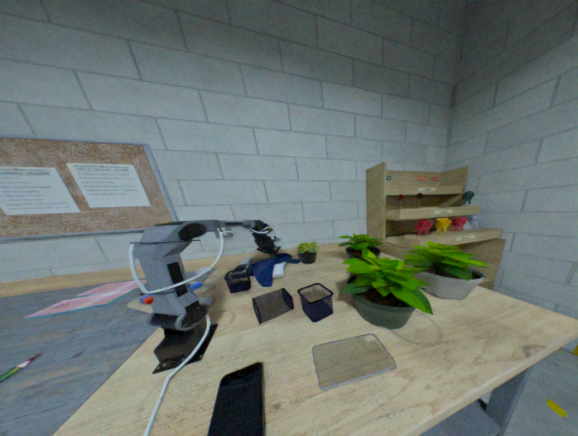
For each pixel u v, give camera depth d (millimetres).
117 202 621
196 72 609
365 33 752
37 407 211
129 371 257
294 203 855
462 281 362
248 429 172
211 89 635
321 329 327
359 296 330
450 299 404
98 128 568
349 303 413
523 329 300
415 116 945
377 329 319
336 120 812
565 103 645
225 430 172
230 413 187
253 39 635
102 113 562
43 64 498
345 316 363
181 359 258
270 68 676
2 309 472
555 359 723
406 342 285
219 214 758
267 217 830
